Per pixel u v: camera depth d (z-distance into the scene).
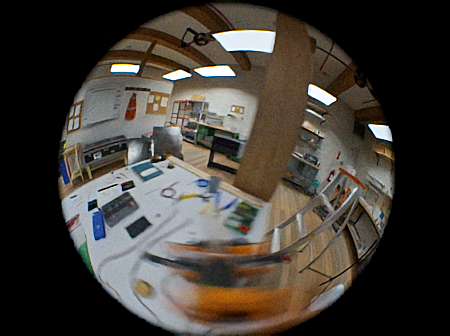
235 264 0.061
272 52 0.302
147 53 0.773
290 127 0.455
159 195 0.427
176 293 0.117
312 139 2.416
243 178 0.664
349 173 0.385
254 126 0.538
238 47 0.972
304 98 0.360
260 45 0.768
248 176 0.646
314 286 0.348
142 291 0.063
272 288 0.509
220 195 0.560
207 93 3.493
